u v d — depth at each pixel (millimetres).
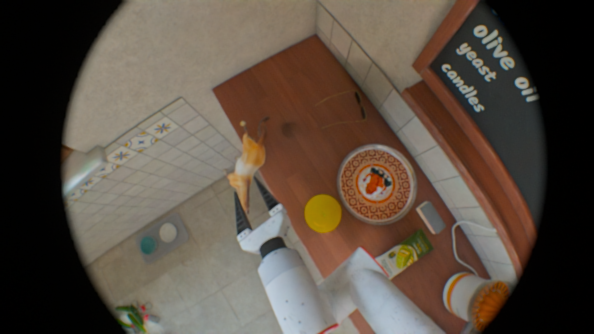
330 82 746
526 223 371
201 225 1506
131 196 1031
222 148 1188
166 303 1380
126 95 557
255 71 757
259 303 1391
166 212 1526
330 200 557
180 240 1478
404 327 260
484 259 594
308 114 719
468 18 295
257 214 1524
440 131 419
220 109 890
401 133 671
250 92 738
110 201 942
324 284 395
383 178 669
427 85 454
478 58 323
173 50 535
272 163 682
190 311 1372
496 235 497
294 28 722
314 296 305
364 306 326
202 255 1460
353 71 719
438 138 428
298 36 769
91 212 903
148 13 410
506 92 307
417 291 595
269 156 687
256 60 760
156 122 719
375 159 683
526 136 308
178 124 805
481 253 592
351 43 641
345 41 658
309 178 671
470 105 391
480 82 345
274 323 1361
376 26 513
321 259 619
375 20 503
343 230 636
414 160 683
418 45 436
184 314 1366
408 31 437
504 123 341
